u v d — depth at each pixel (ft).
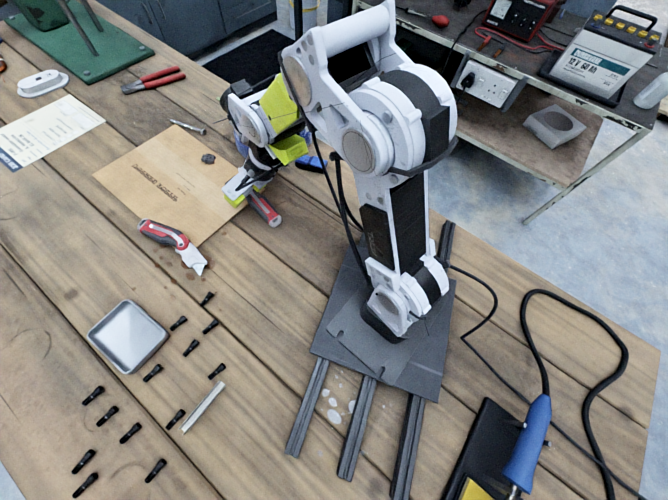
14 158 1.930
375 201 0.817
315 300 1.607
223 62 7.205
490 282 1.734
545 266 5.041
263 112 1.040
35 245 1.649
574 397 1.458
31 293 1.520
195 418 1.305
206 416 1.313
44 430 1.248
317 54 0.598
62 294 1.528
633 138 3.568
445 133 0.638
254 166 1.482
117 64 2.414
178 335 1.470
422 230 0.967
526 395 1.448
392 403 1.390
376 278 1.063
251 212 1.856
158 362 1.405
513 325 1.616
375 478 1.247
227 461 1.240
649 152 6.701
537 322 1.634
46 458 1.204
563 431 1.368
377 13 0.651
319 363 1.391
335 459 1.270
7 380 1.327
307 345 1.490
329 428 1.323
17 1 2.368
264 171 1.507
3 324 1.439
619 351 1.587
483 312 1.641
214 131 2.187
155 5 5.778
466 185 5.820
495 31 4.295
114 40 2.574
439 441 1.328
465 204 5.583
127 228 1.741
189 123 2.203
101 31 2.624
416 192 0.849
